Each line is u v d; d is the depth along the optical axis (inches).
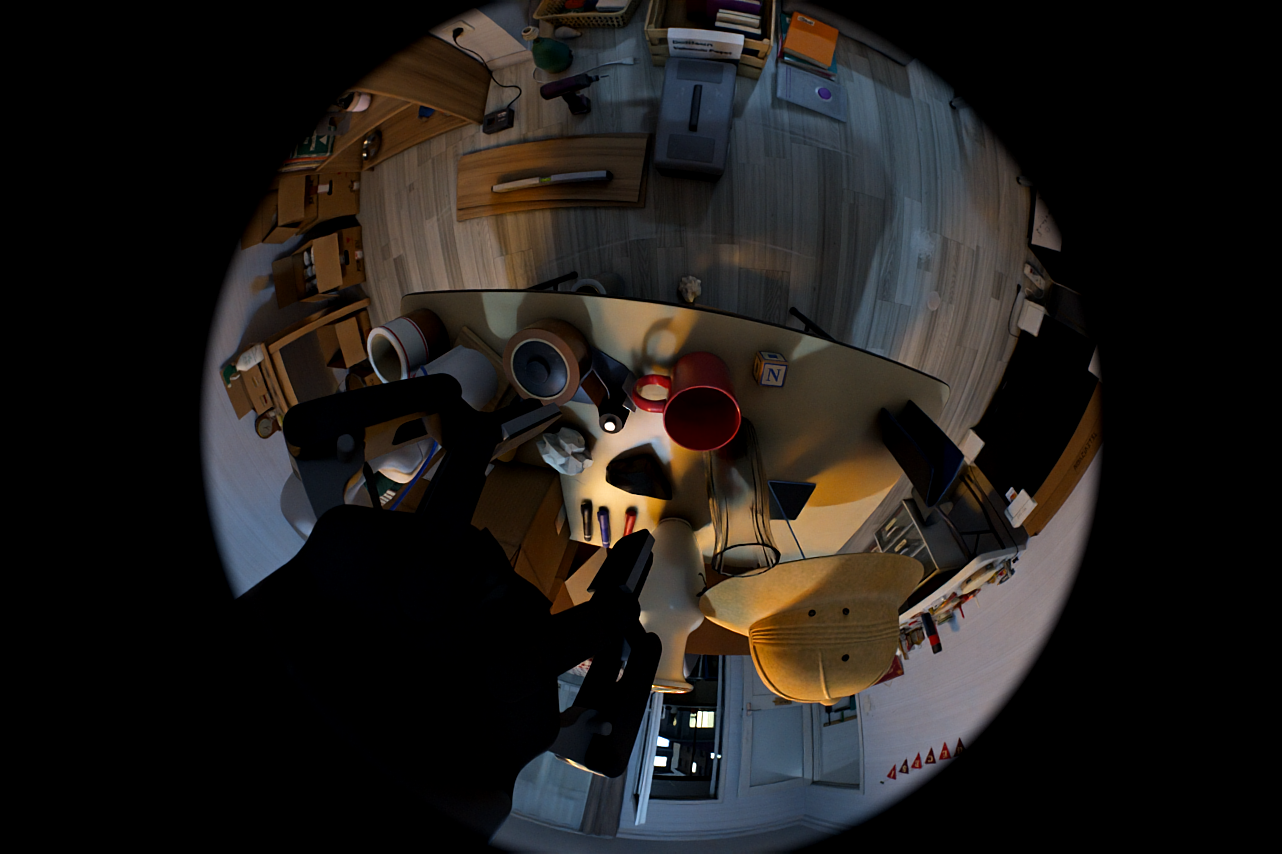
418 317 12.61
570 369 12.71
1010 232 16.63
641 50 16.97
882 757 27.76
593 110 23.58
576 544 26.58
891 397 13.14
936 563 38.09
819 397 13.96
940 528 46.34
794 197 27.89
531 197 30.58
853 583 9.06
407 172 26.85
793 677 8.13
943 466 9.93
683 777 86.46
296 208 14.04
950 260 25.55
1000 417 31.90
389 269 37.93
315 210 18.92
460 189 29.27
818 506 18.60
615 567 4.52
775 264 33.71
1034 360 21.94
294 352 32.38
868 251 29.50
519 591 2.63
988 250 21.20
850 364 12.63
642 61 18.27
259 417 23.06
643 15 12.25
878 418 14.02
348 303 42.29
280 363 22.54
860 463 16.00
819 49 10.99
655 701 62.76
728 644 31.76
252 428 21.94
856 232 28.47
